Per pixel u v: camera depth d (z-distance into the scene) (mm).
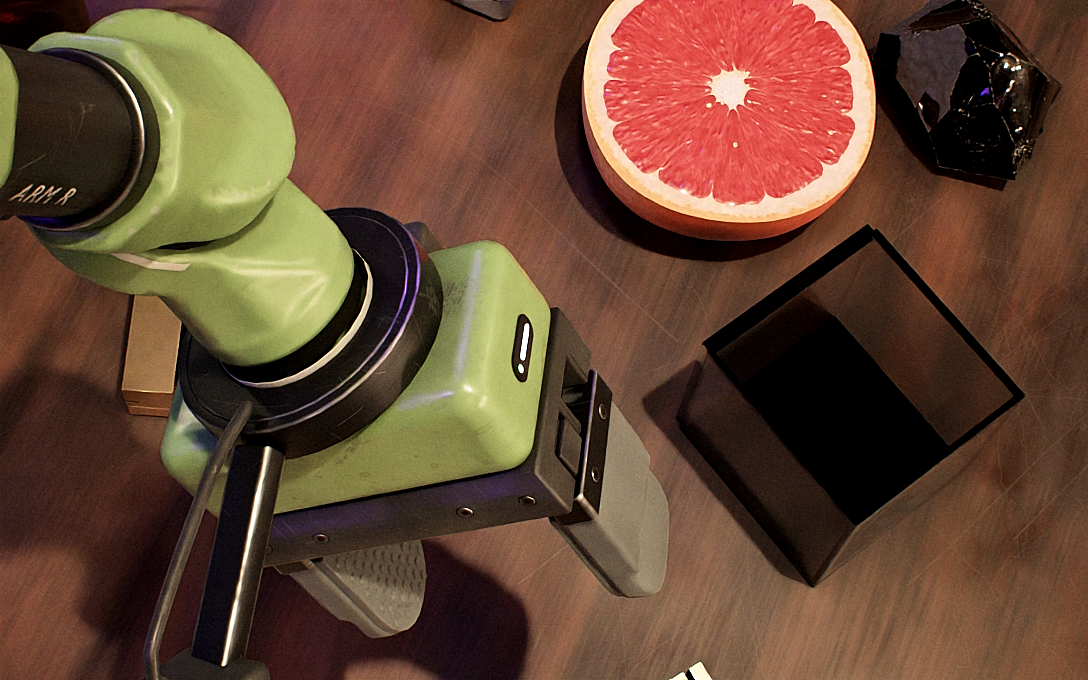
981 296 795
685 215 754
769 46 781
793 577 750
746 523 756
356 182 798
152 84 430
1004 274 799
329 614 735
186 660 483
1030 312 794
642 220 799
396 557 606
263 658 728
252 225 484
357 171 800
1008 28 834
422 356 502
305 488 528
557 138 810
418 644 733
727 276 792
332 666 728
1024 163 817
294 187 499
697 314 786
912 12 840
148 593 734
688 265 793
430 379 498
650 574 567
